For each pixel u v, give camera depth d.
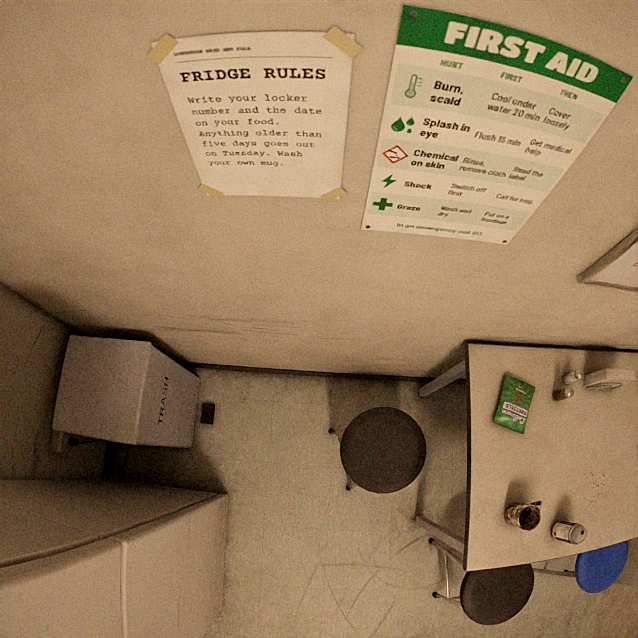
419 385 1.863
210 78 0.357
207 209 0.608
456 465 1.731
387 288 0.868
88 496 1.023
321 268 0.795
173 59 0.328
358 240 0.680
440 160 0.464
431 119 0.399
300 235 0.676
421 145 0.442
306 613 1.489
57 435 1.215
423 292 0.874
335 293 0.914
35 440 1.113
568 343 1.166
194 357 1.681
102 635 0.495
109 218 0.630
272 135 0.444
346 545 1.606
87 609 0.473
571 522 0.908
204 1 0.265
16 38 0.245
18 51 0.265
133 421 1.142
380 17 0.282
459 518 1.644
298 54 0.329
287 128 0.432
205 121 0.420
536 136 0.393
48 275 0.879
